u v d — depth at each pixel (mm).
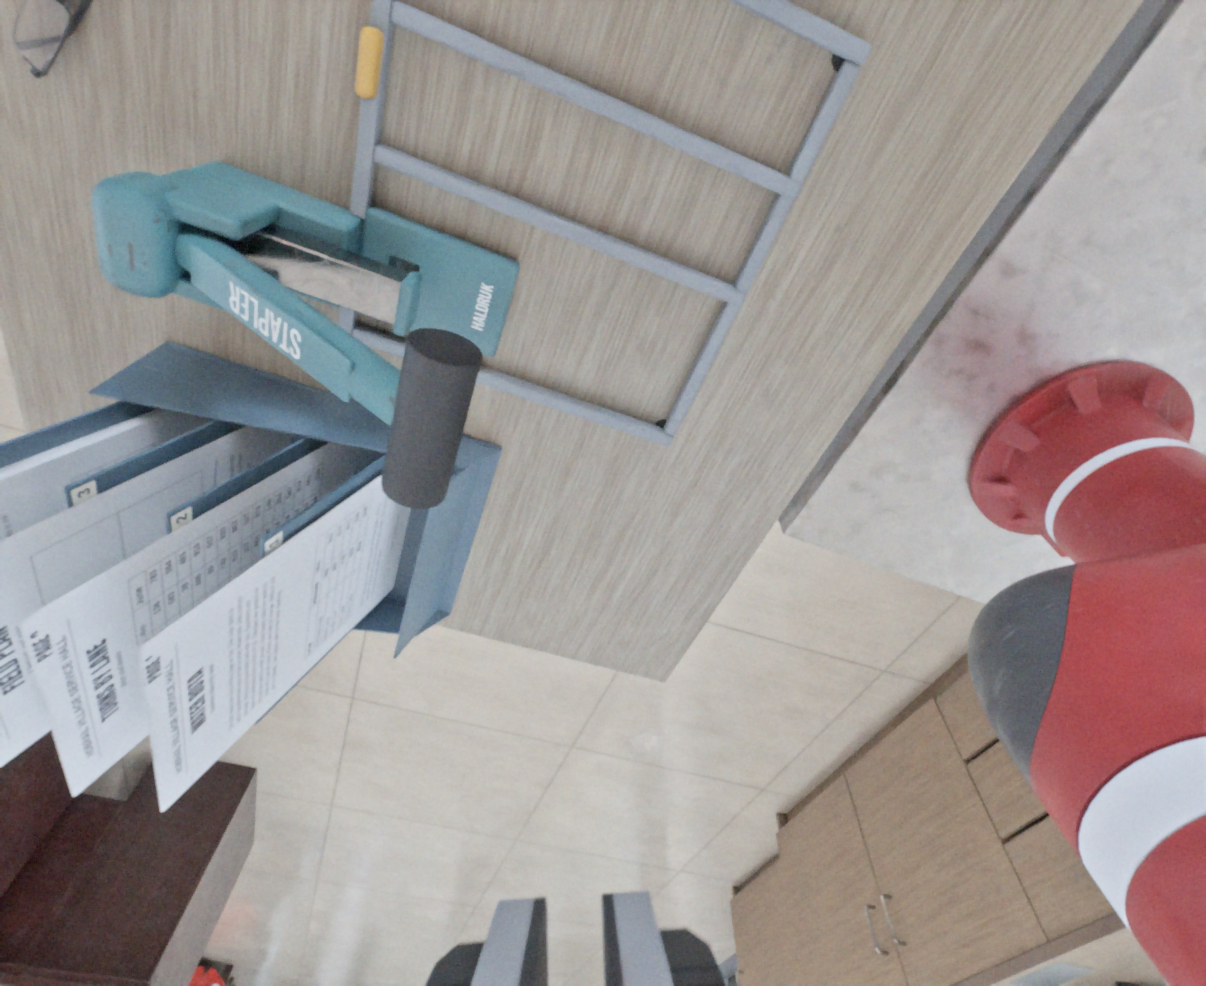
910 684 2029
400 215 482
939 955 1644
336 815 2630
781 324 530
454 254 482
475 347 338
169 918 1984
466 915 3264
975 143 447
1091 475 554
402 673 2038
